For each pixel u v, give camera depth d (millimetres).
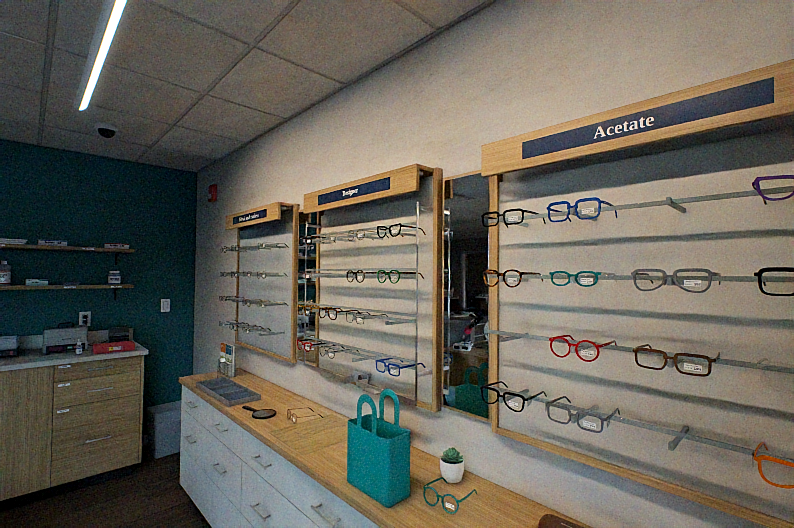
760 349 823
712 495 874
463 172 1427
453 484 1289
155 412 3304
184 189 3603
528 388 1198
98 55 1556
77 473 2609
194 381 2485
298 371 2243
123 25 1499
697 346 900
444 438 1460
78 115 2366
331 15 1431
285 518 1546
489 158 1198
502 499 1205
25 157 2870
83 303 3088
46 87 2021
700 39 930
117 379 2767
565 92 1162
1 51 1683
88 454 2650
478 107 1387
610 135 950
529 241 1208
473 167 1396
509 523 1089
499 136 1322
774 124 834
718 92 802
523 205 1225
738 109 779
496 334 1270
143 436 3347
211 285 3326
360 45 1617
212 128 2559
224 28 1512
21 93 2079
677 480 921
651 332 967
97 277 3151
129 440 2811
